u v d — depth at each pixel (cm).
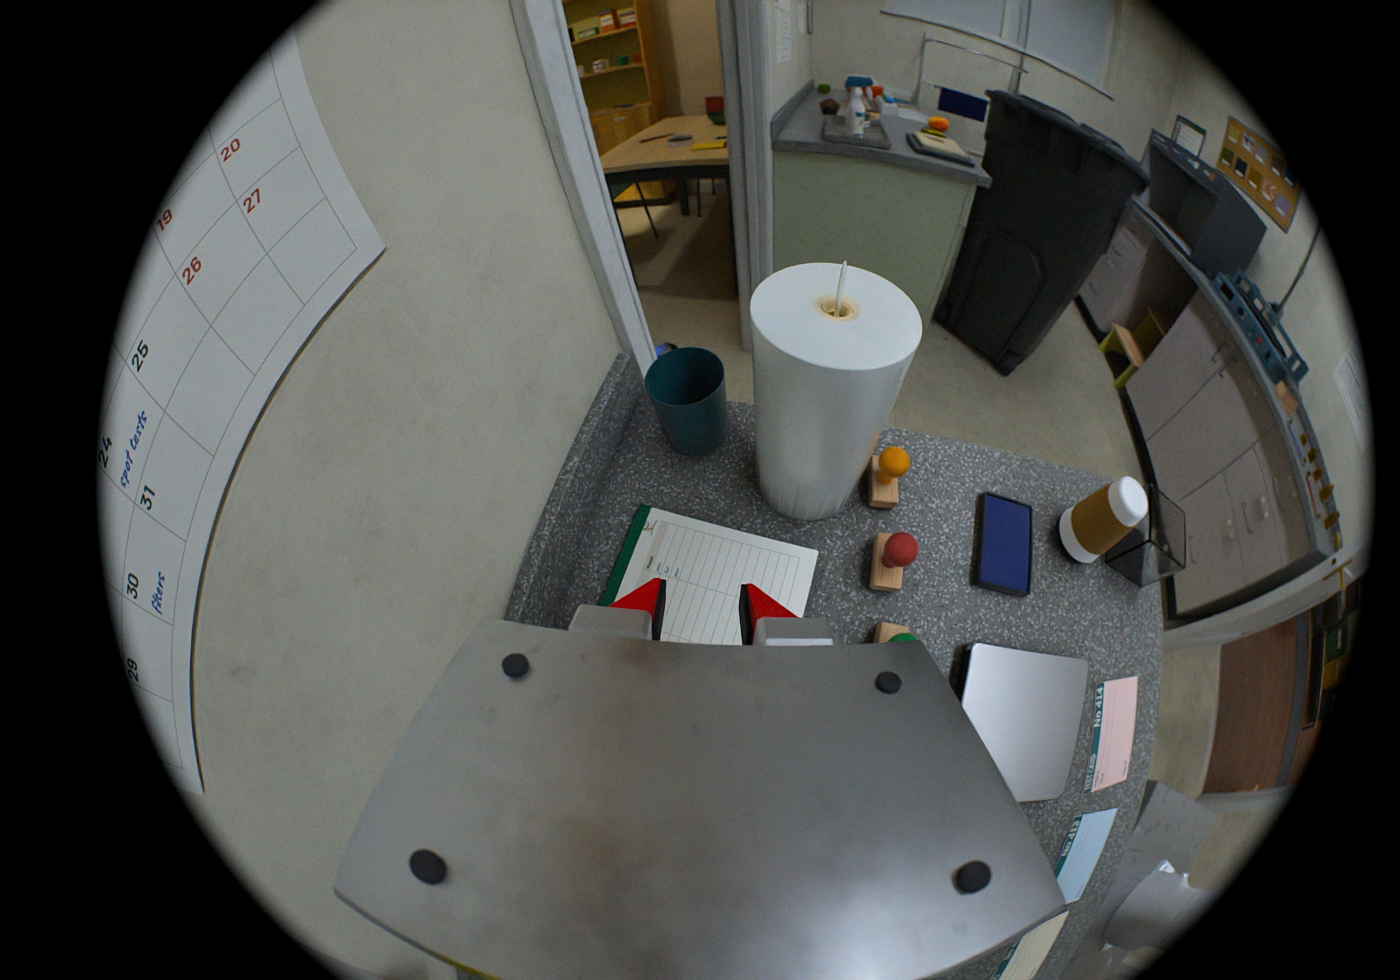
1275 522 36.5
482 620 7.9
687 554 33.5
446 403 19.5
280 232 5.6
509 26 9.6
